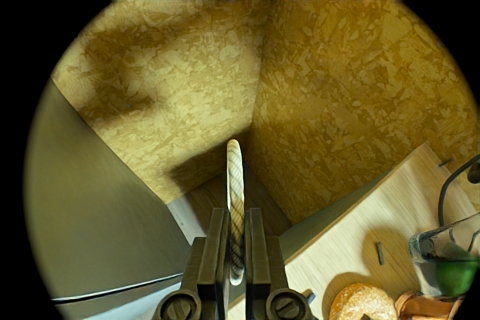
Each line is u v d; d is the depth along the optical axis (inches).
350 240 10.49
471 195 12.58
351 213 11.03
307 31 17.22
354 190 23.41
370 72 14.79
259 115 32.76
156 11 13.16
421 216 11.61
